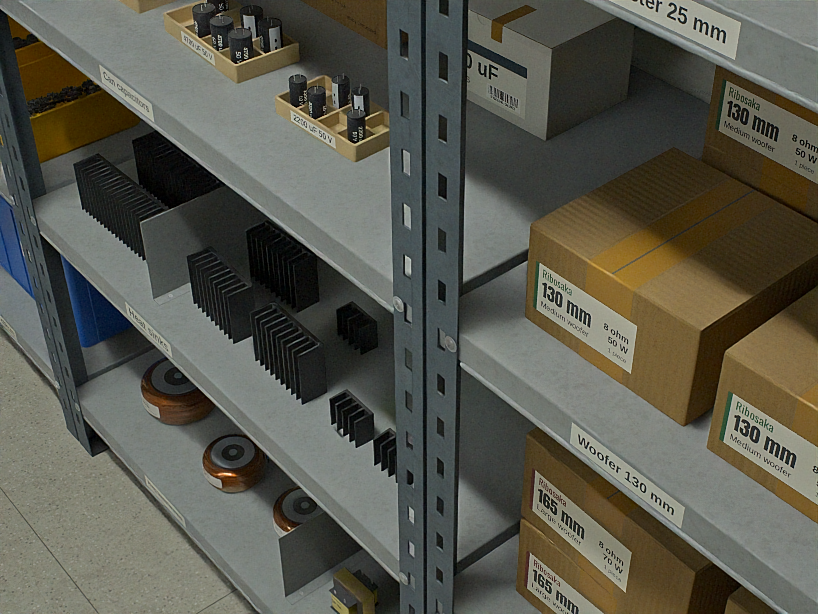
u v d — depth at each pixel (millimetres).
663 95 1319
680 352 915
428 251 1016
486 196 1182
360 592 1668
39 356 2110
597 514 1109
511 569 1305
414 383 1125
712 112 1055
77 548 1951
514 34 1220
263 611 1737
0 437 2135
